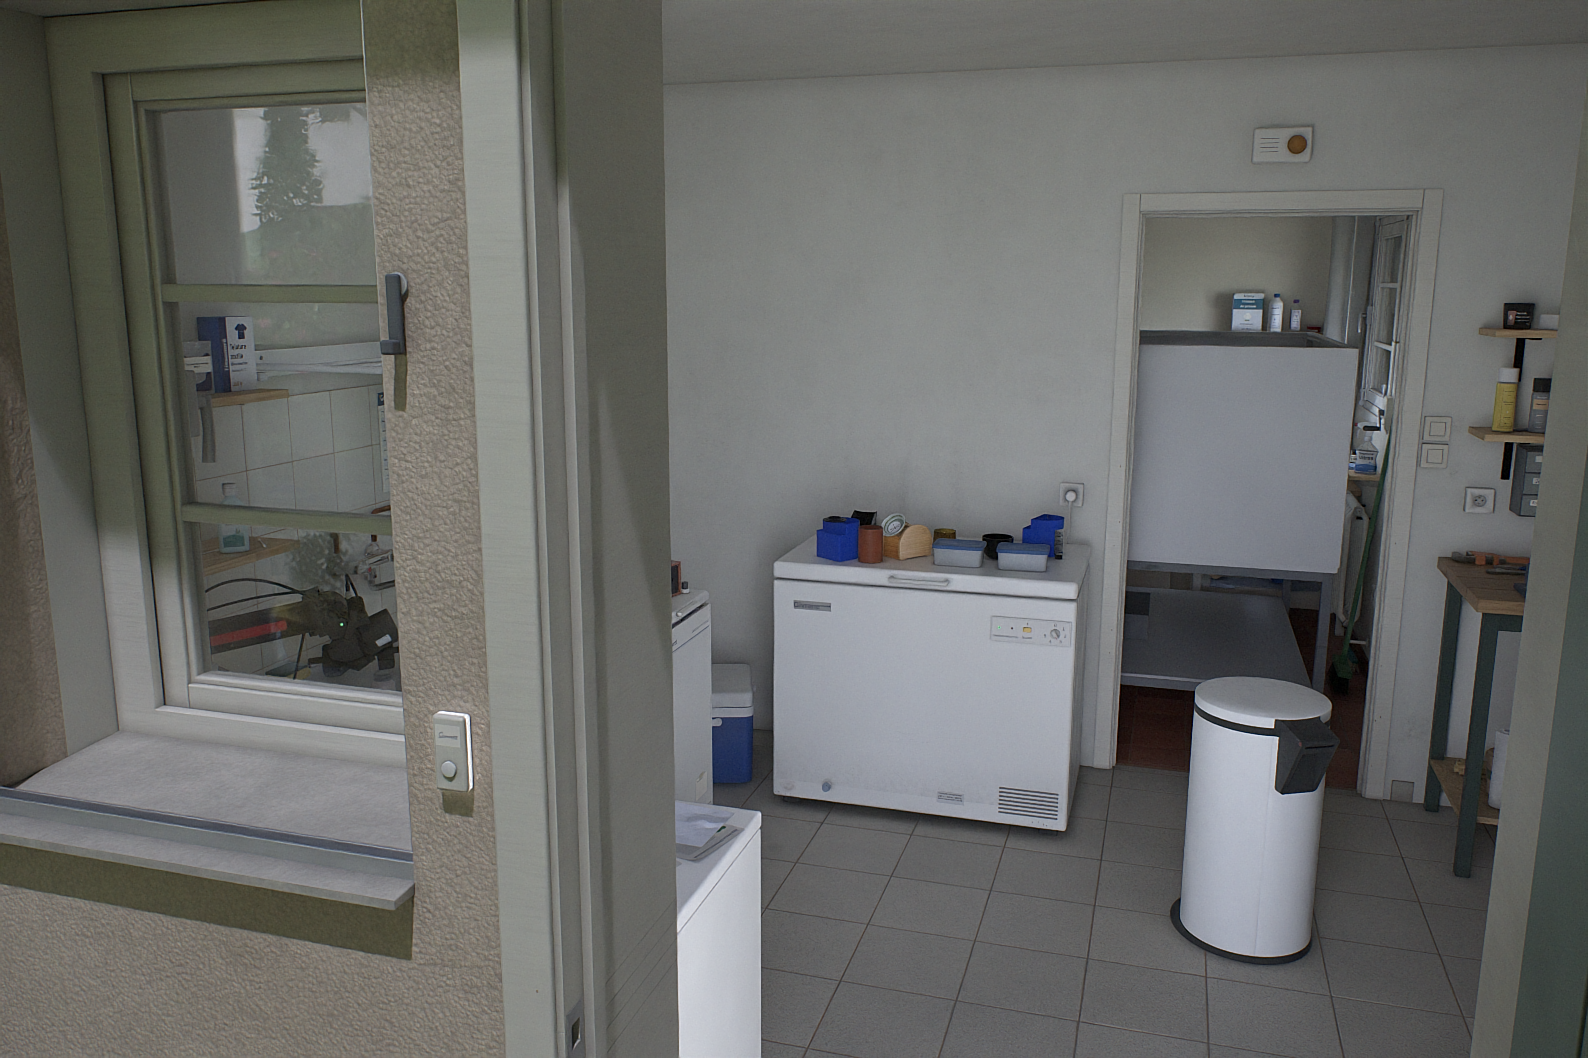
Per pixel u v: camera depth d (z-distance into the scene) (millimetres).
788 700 4237
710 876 1994
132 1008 1461
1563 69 3816
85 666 1640
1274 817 3236
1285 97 4056
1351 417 4598
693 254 4751
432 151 1142
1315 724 3171
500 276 1132
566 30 1132
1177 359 4732
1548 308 3946
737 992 2161
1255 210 4143
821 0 3243
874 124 4461
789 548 4857
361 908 1331
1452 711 4251
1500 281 3972
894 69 4305
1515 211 3924
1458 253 3992
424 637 1243
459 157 1135
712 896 2006
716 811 2230
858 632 4117
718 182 4670
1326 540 4697
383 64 1140
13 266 1503
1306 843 3276
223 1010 1418
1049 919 3544
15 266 1506
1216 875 3331
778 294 4682
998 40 3779
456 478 1198
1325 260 6556
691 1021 1946
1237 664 5139
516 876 1249
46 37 1523
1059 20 3485
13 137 1493
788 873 3819
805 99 4517
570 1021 1289
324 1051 1384
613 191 1272
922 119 4409
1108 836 4074
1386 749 4326
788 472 4800
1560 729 908
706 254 4736
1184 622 5769
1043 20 3486
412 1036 1343
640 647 1408
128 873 1422
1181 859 3913
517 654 1200
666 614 1476
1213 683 3433
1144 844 4017
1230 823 3282
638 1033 1470
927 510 4665
